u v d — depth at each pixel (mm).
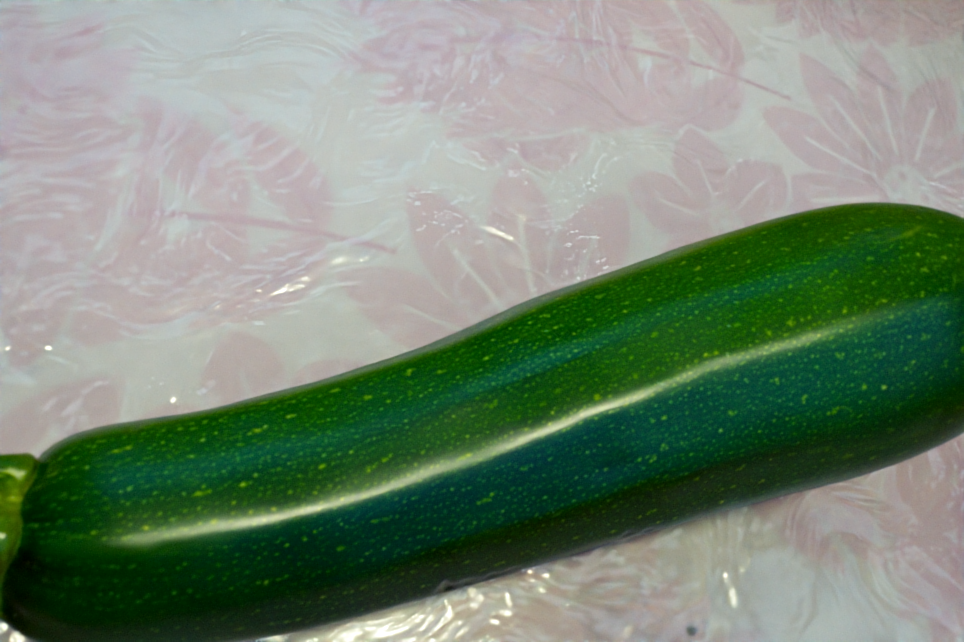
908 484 215
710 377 151
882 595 202
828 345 155
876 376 158
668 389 149
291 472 133
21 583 125
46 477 129
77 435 135
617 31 238
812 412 156
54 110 184
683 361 151
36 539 124
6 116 180
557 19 233
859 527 207
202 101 195
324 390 144
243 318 180
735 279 160
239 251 185
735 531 197
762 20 257
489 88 219
